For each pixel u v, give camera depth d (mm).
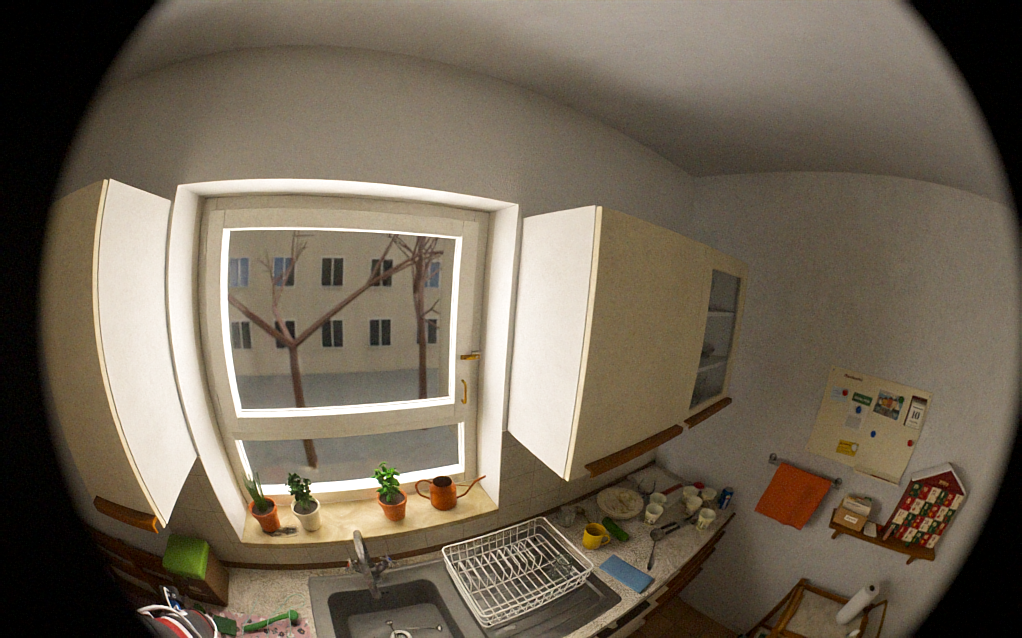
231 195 552
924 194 386
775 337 1100
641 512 1207
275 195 650
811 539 763
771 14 251
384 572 743
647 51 541
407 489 1045
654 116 883
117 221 141
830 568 601
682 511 1185
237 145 420
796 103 511
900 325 580
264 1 190
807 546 766
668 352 880
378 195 786
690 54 504
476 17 467
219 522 455
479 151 787
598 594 760
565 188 968
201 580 240
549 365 804
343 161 598
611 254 673
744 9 277
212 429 565
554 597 751
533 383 868
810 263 942
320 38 421
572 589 769
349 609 602
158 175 280
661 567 857
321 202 739
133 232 204
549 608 702
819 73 339
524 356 906
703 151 1064
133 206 184
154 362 312
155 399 296
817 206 876
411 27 477
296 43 401
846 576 496
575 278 714
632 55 572
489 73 728
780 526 930
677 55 524
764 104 593
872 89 248
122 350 190
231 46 269
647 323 791
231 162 424
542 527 1110
